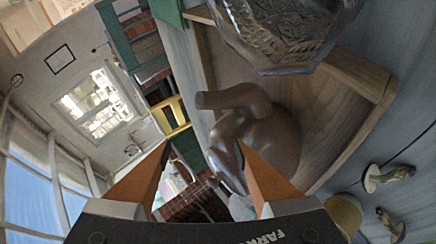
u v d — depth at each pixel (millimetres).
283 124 204
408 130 104
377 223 183
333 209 203
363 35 106
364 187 148
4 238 431
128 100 2666
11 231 533
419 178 103
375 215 183
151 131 3371
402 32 75
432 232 87
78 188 1942
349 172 202
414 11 57
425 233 98
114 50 1485
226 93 173
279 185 88
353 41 117
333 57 117
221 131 217
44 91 1555
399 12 68
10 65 1035
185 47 428
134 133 3099
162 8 361
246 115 207
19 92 1278
